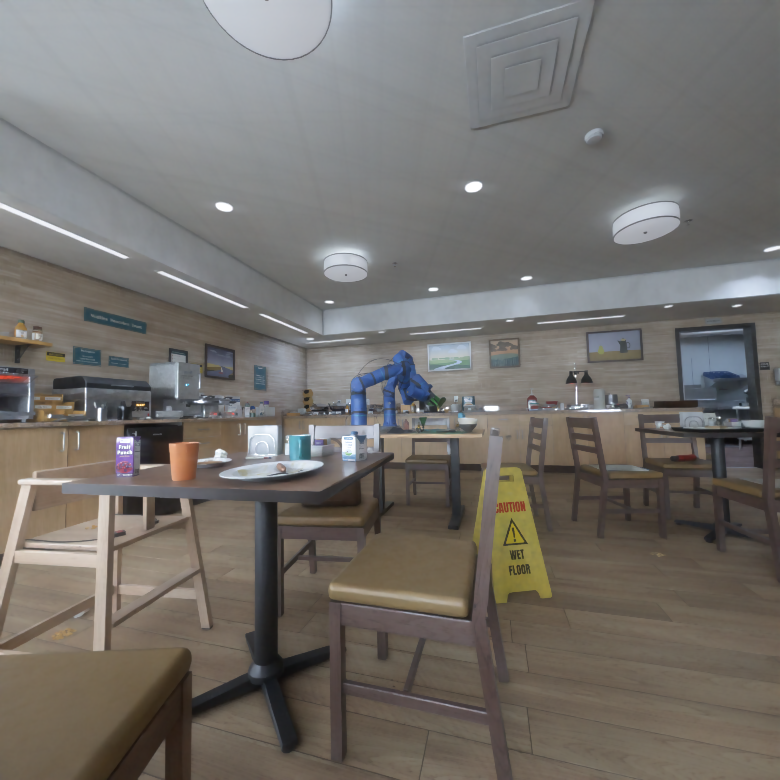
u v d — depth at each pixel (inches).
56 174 93.15
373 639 56.11
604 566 80.32
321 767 35.94
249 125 86.52
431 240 146.39
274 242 145.22
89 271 127.96
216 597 70.23
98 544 44.84
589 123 88.14
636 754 36.57
